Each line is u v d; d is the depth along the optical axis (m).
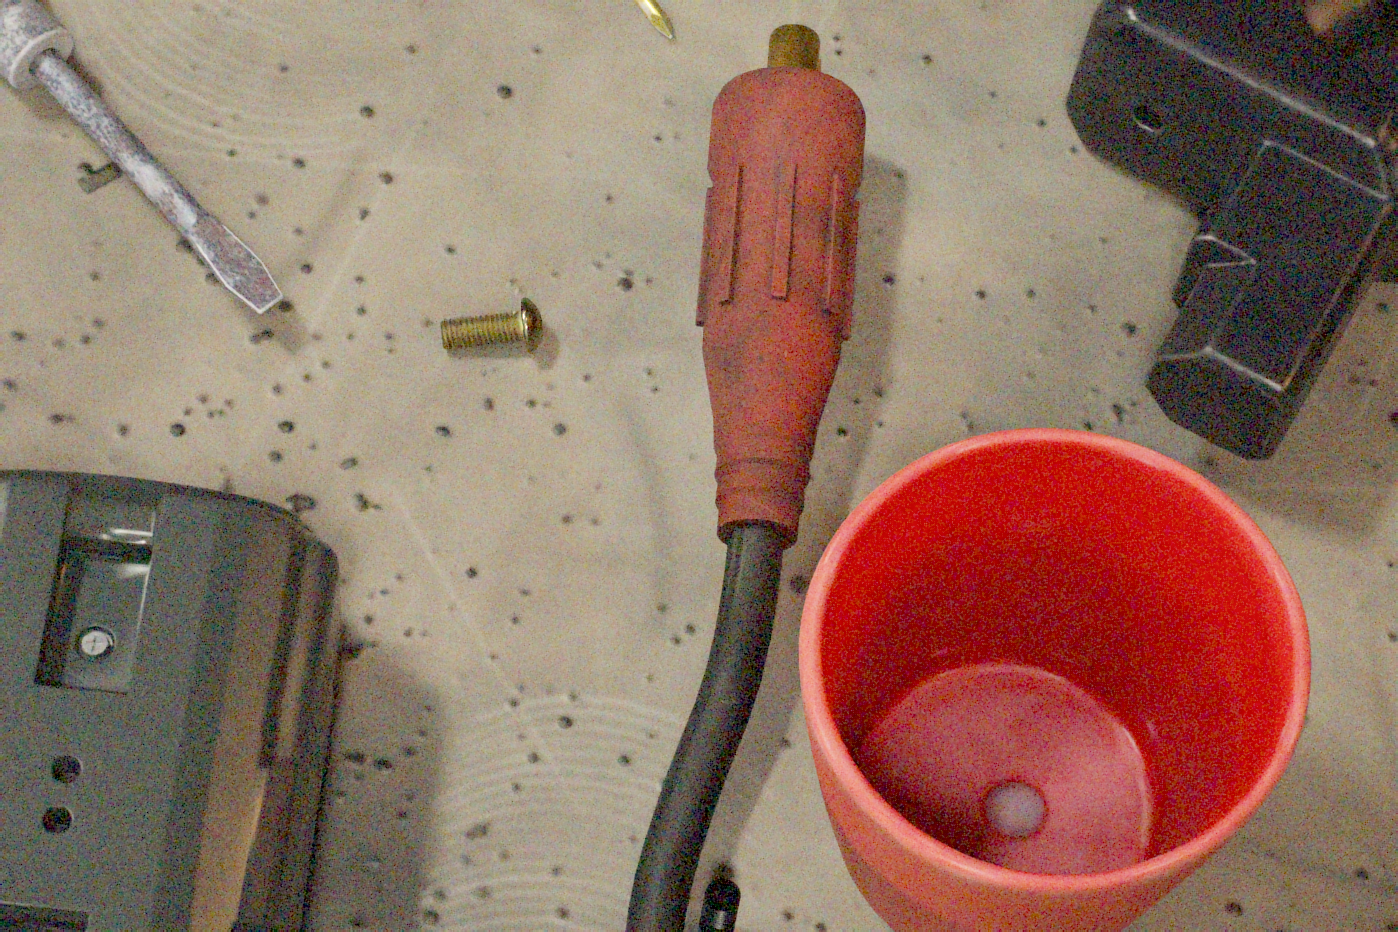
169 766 0.873
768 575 0.957
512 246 1.016
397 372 0.998
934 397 1.005
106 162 1.019
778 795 0.955
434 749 0.955
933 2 1.056
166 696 0.880
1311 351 0.961
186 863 0.865
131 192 1.015
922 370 1.008
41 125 1.022
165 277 1.005
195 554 0.896
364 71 1.036
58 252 1.007
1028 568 0.933
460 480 0.986
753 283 0.979
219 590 0.893
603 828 0.949
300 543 0.908
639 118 1.035
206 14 1.040
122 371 0.993
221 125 1.026
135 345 0.997
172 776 0.872
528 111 1.034
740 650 0.948
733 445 0.968
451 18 1.044
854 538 0.880
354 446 0.988
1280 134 0.987
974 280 1.020
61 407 0.988
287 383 0.995
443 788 0.950
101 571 0.902
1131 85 1.005
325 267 1.010
